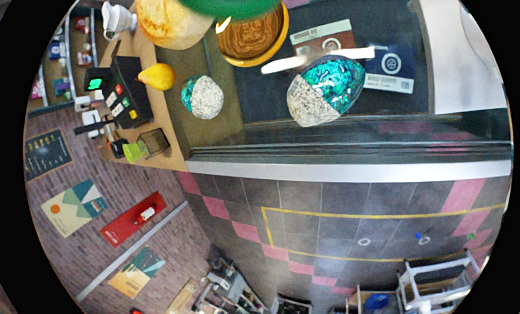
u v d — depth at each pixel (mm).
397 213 1139
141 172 1752
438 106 135
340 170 257
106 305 757
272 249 2173
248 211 1917
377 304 1635
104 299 778
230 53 232
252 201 1791
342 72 166
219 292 2690
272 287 3253
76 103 618
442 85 122
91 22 677
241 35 215
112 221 1247
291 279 2556
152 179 1921
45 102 478
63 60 563
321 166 268
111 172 1334
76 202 871
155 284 1579
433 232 1028
